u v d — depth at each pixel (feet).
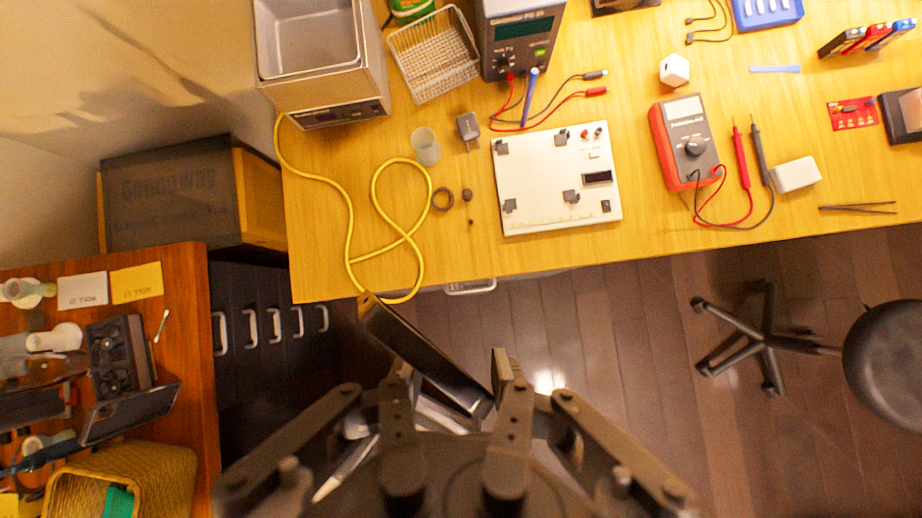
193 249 2.378
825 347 3.235
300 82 1.540
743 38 1.783
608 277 4.482
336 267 1.892
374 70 1.611
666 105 1.683
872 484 4.035
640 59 1.824
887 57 1.712
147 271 2.381
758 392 4.219
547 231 1.801
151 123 3.061
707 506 4.177
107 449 2.128
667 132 1.676
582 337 4.457
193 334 2.324
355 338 4.728
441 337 4.623
